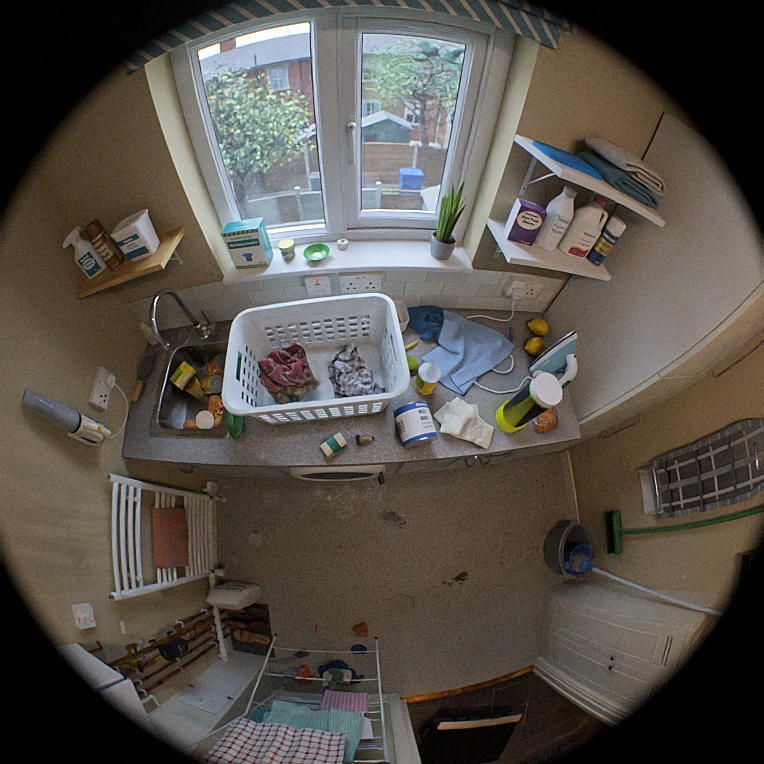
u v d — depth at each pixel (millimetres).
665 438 862
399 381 792
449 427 893
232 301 990
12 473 257
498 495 1674
